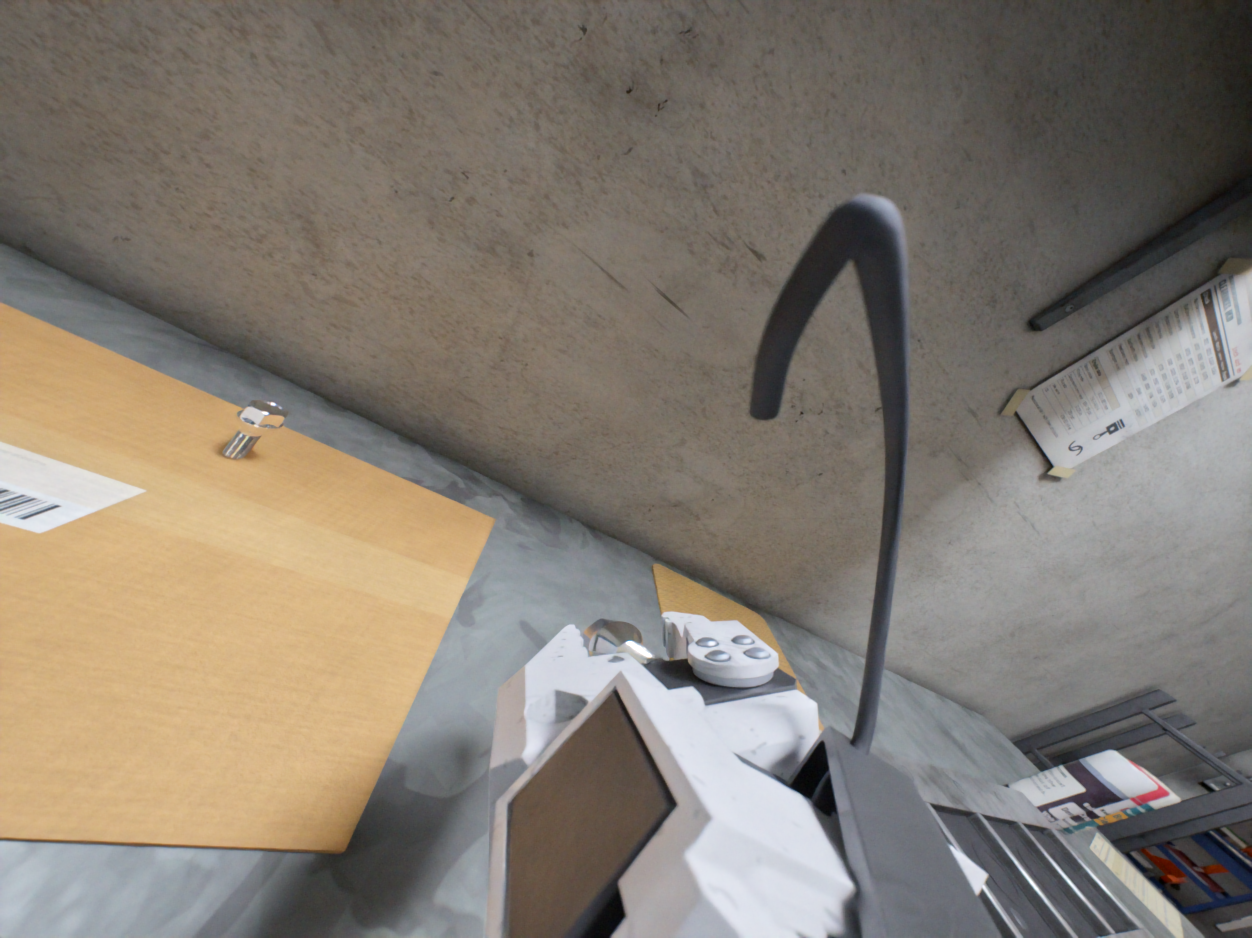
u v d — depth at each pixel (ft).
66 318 0.952
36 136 0.945
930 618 2.705
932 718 2.686
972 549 2.318
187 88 0.930
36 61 0.881
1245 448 2.101
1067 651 3.267
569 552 1.513
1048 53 1.082
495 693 0.847
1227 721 5.011
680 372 1.478
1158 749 5.384
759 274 1.316
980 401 1.719
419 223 1.129
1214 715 4.795
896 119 1.124
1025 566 2.485
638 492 1.778
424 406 1.435
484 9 0.916
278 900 0.463
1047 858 1.249
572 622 1.191
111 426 0.789
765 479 1.824
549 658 0.397
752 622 2.055
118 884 0.411
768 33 0.994
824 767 0.247
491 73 0.976
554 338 1.354
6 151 0.953
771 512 1.950
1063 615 2.908
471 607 0.998
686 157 1.116
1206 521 2.442
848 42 1.021
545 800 0.179
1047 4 1.026
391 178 1.066
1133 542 2.477
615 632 0.525
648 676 0.308
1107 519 2.309
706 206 1.189
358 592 0.827
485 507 1.407
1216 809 3.310
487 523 1.312
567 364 1.410
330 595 0.785
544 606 1.172
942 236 1.317
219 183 1.031
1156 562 2.644
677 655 0.499
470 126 1.026
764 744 0.256
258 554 0.763
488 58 0.961
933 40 1.039
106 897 0.401
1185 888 14.078
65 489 0.654
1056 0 1.023
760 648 0.330
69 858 0.406
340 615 0.765
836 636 2.692
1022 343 1.582
